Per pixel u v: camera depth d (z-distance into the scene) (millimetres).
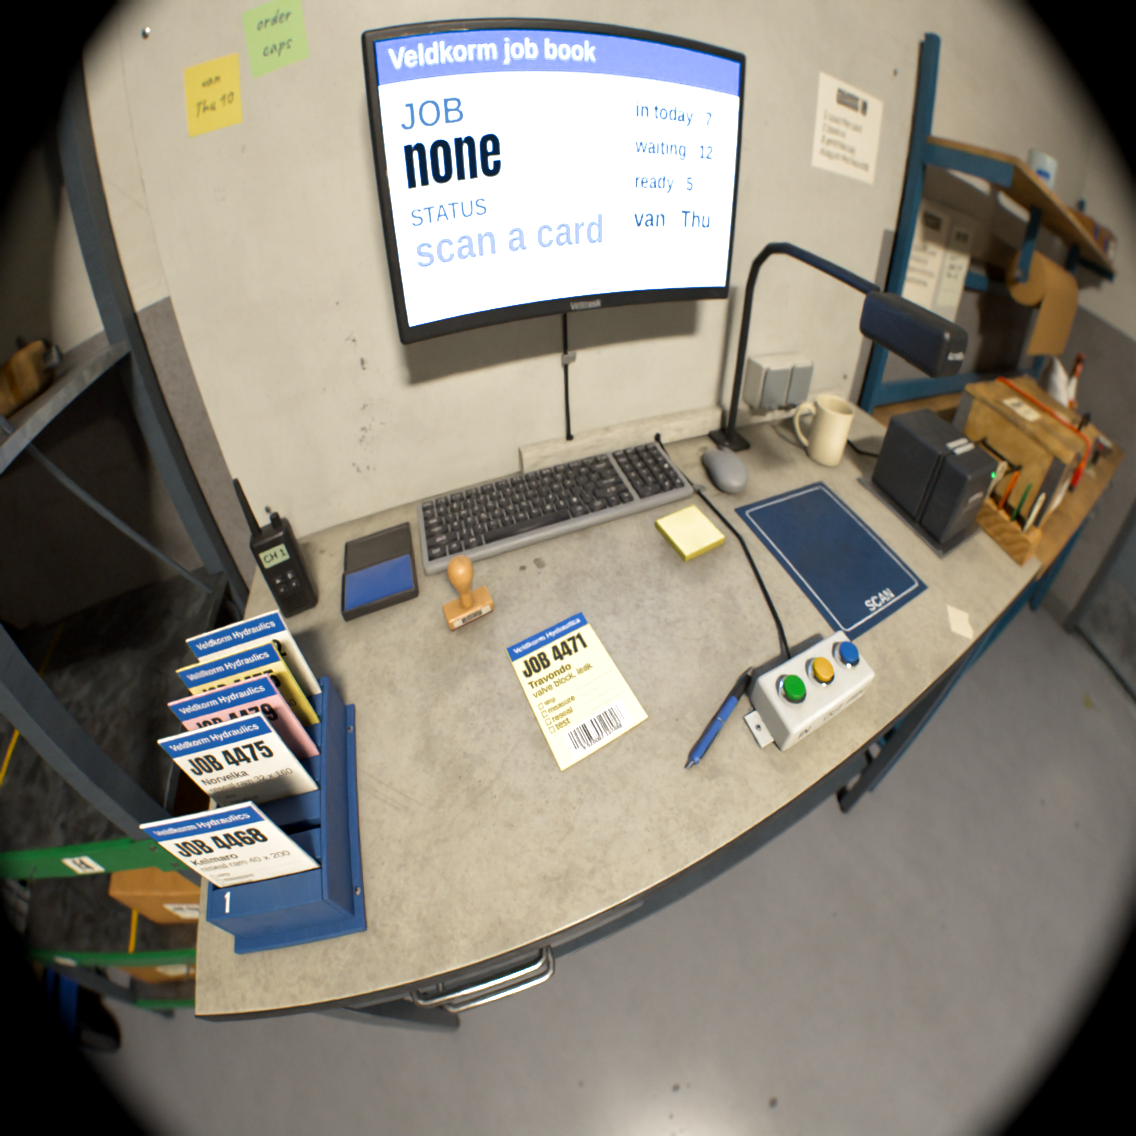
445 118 373
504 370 653
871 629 500
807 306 785
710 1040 809
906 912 927
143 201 341
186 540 595
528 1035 841
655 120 442
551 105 400
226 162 357
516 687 471
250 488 580
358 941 292
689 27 450
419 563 608
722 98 444
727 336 761
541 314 536
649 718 441
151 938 482
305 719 366
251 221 407
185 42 256
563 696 460
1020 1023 594
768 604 539
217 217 384
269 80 330
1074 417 709
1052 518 719
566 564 600
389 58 318
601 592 563
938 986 762
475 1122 692
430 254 447
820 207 671
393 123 357
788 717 391
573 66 382
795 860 1097
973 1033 639
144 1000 611
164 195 337
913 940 868
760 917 1004
